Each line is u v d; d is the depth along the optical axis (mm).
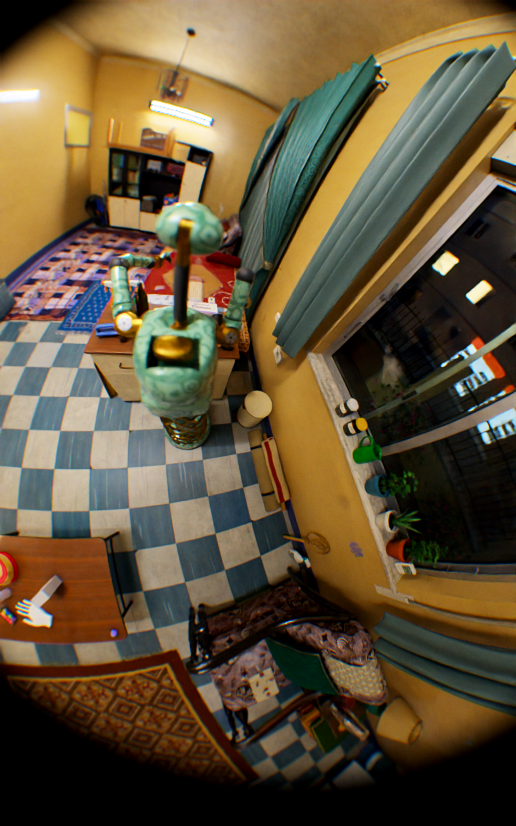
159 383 367
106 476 775
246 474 1308
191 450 1208
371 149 559
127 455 933
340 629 350
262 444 1384
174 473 1047
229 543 925
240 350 1726
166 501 907
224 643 317
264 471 1277
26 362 688
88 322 1209
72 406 842
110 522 630
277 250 1315
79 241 1566
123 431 1002
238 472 1287
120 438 964
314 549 936
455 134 173
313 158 738
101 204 1702
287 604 586
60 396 808
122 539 610
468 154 230
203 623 403
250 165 2349
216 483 1156
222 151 1969
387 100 355
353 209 513
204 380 457
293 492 1208
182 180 2001
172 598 520
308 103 663
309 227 1097
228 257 2202
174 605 493
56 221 1083
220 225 314
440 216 421
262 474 1264
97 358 651
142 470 938
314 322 833
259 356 1848
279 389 1436
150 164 1621
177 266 332
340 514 788
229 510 1076
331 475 880
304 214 1152
